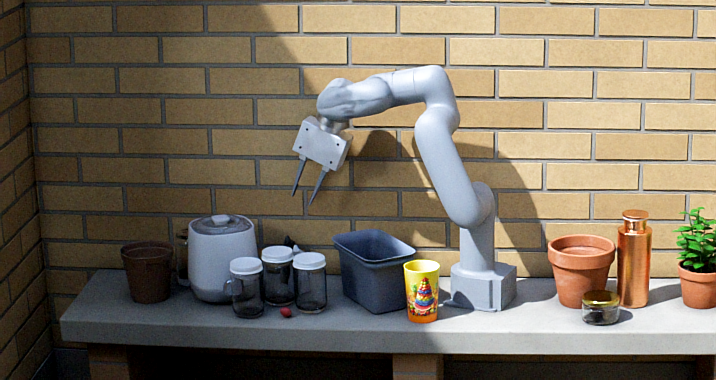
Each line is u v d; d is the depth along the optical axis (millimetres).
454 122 3061
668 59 3254
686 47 3250
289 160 3245
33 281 3184
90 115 3175
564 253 3124
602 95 3265
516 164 3293
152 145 3207
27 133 3146
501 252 3346
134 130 3193
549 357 3429
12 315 3015
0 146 2959
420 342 3028
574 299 3166
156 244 3149
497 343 3043
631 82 3262
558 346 3056
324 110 3045
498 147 3278
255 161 3241
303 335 3003
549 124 3273
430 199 3298
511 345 3047
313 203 3277
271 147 3232
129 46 3139
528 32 3211
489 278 3136
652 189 3335
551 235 3345
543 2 3197
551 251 3151
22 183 3107
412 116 3241
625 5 3215
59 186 3213
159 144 3207
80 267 3275
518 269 3361
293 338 3003
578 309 3177
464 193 3008
